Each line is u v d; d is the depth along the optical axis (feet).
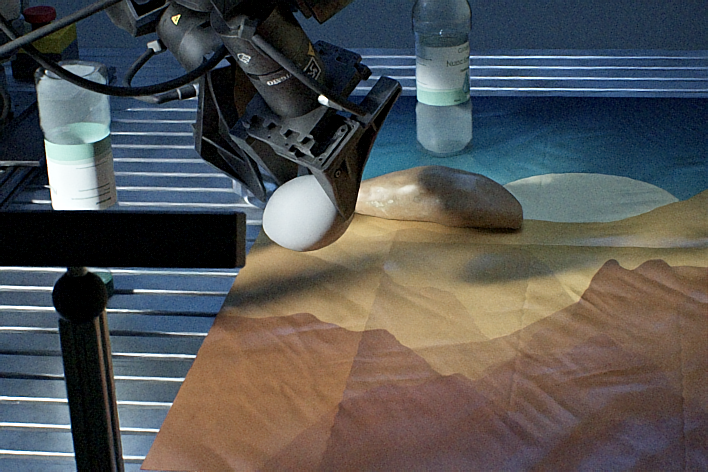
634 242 5.269
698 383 4.440
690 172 5.779
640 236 5.302
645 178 5.748
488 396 4.427
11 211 2.735
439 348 4.686
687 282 4.994
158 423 4.382
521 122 6.303
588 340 4.689
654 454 4.129
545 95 6.576
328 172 4.389
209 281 5.159
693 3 13.219
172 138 6.324
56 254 2.724
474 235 5.375
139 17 4.970
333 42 13.780
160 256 2.702
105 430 2.866
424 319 4.853
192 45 4.892
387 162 5.992
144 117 6.552
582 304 4.895
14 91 6.535
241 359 4.679
